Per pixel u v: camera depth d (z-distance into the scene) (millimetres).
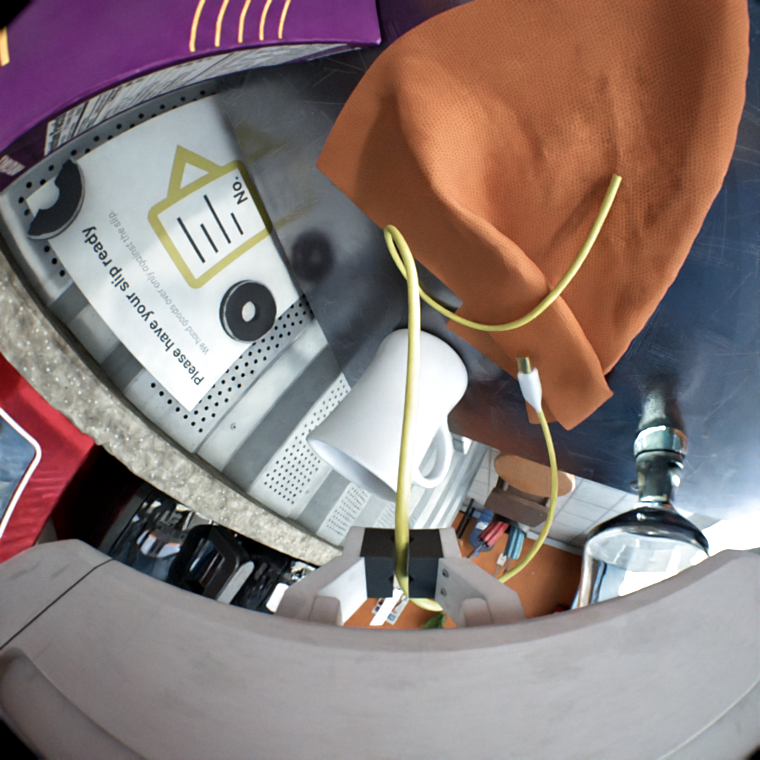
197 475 230
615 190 95
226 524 263
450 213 130
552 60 70
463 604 55
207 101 165
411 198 157
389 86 109
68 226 114
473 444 1349
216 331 257
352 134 144
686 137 57
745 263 75
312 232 227
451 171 123
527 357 181
